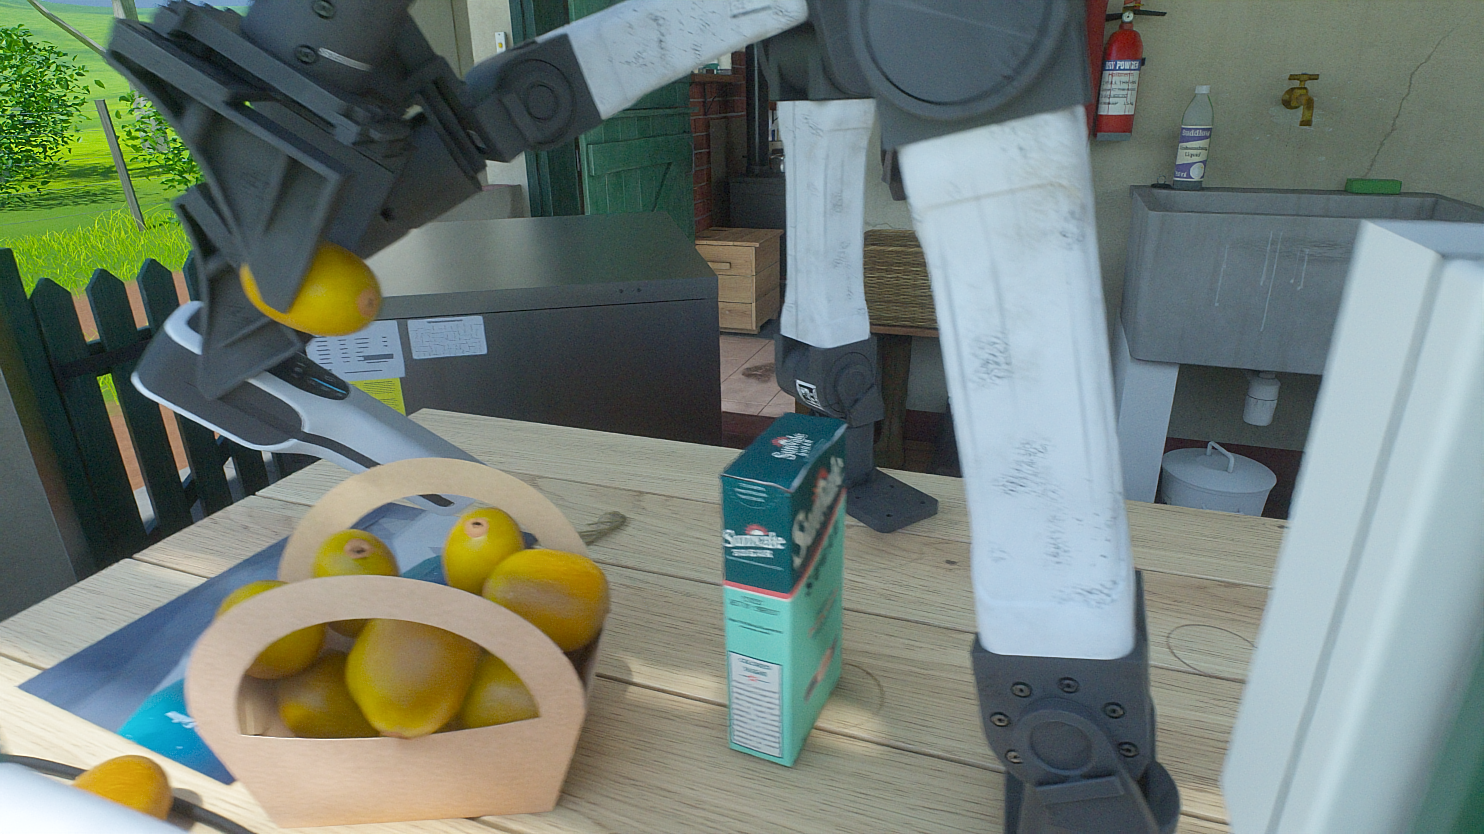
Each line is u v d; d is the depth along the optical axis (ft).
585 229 6.523
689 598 2.004
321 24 1.136
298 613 1.183
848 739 1.554
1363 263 0.420
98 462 5.381
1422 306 0.349
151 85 1.080
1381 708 0.368
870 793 1.432
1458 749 0.332
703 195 14.476
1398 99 6.396
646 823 1.383
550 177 9.299
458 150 1.590
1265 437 7.620
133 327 5.504
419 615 1.200
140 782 1.290
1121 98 6.768
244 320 1.560
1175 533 2.237
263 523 2.405
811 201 2.141
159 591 2.073
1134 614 1.132
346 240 1.427
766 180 14.418
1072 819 1.050
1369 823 0.389
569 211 9.750
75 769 1.479
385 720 1.251
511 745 1.332
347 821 1.380
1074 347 0.906
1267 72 6.643
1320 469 0.449
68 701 1.678
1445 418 0.322
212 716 1.275
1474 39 6.100
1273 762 0.466
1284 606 0.481
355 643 1.415
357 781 1.328
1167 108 6.981
